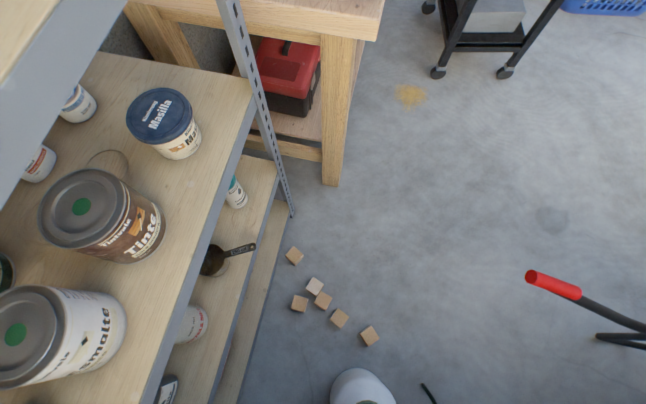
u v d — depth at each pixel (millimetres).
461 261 1290
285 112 1235
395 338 1191
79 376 447
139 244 463
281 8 591
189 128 521
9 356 349
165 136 487
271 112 1254
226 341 783
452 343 1184
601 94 1570
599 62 1639
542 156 1453
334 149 1101
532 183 1407
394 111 1543
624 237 1320
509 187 1401
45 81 221
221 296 818
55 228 396
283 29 709
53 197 411
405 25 1736
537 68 1628
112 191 413
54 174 557
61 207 410
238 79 627
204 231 525
